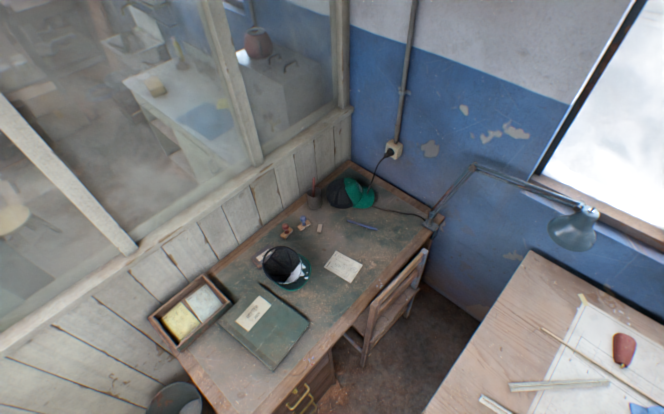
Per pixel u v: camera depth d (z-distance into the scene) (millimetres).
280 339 1345
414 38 1295
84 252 2577
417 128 1553
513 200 1425
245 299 1455
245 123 1321
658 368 1126
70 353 1249
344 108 1759
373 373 1983
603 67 1023
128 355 1488
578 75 1002
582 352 1164
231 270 1579
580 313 1249
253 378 1285
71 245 2622
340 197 1839
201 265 1539
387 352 2054
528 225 1448
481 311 2071
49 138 3465
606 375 1118
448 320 2164
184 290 1469
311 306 1457
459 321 2158
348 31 1484
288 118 1722
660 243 1174
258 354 1311
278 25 1792
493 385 1110
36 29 4539
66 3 3675
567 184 1343
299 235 1691
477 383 1115
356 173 1950
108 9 3447
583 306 1265
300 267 1540
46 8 3579
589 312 1250
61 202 2906
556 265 1375
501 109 1225
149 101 2301
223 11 1030
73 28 4602
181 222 1322
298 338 1371
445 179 1623
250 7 1827
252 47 1684
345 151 1964
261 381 1277
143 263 1286
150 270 1330
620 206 1317
